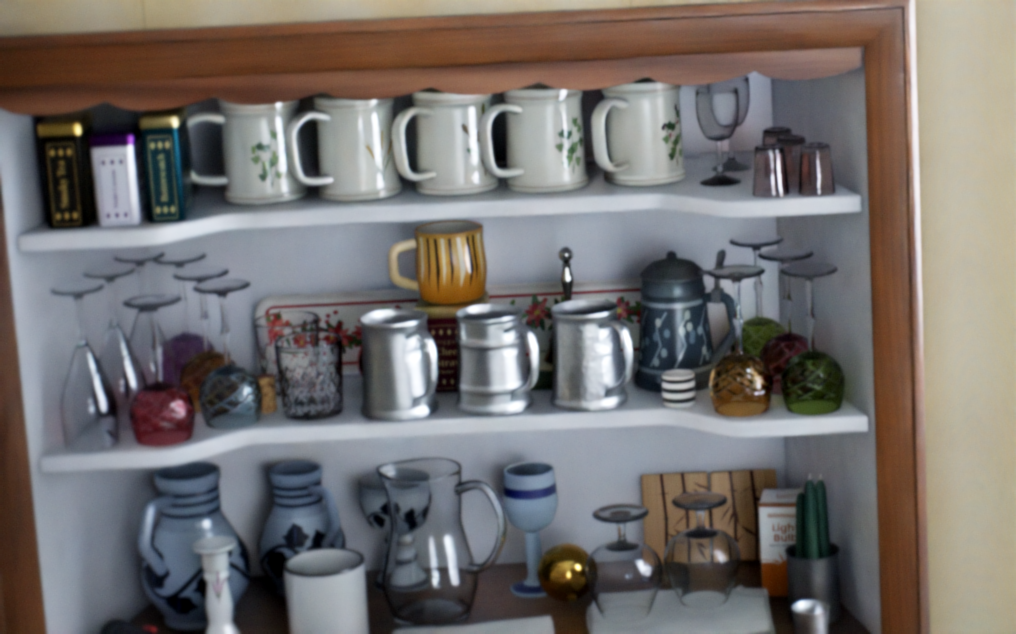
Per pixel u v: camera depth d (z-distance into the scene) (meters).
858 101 2.759
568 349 2.886
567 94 2.852
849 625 2.925
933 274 2.779
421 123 2.871
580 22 2.689
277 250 3.098
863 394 2.840
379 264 3.105
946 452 2.821
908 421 2.794
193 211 2.849
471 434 3.153
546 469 3.081
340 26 2.680
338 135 2.853
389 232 3.097
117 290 3.007
